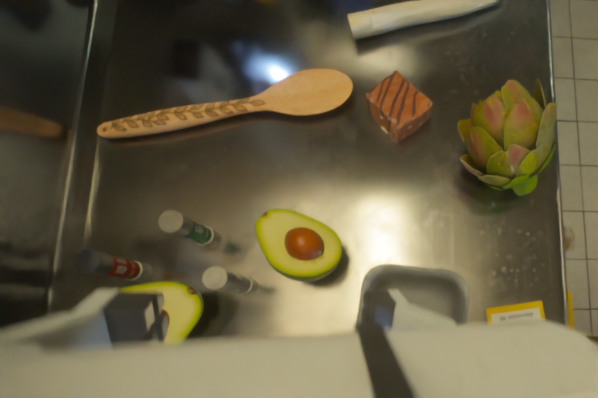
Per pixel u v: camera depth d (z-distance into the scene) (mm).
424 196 372
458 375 72
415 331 87
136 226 345
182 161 357
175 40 376
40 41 310
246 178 360
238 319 339
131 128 344
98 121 356
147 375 54
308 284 349
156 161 355
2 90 282
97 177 348
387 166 373
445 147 382
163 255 342
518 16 413
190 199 352
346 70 386
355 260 356
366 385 63
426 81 392
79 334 77
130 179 351
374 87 356
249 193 358
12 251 289
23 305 298
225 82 373
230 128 366
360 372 66
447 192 374
